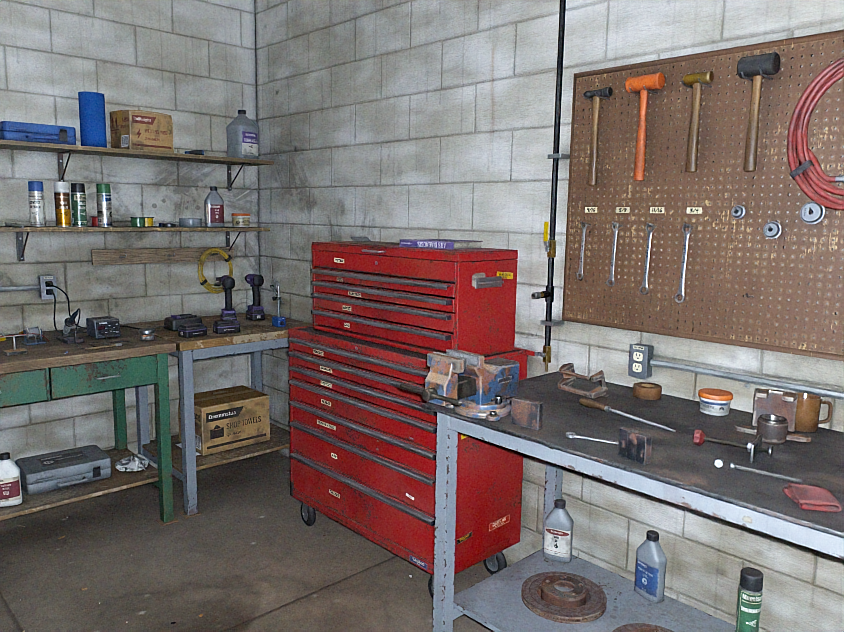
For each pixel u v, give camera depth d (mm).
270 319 3902
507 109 2712
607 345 2477
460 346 2496
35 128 3072
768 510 1392
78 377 2902
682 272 2171
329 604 2613
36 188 3212
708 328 2175
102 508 3419
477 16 2786
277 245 4041
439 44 2950
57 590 2676
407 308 2643
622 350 2437
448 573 2198
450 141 2953
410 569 2882
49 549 2997
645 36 2268
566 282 2552
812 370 1987
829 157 1886
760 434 1739
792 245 1974
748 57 1959
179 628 2446
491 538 2679
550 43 2540
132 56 3554
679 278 2230
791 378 2032
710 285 2158
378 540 2765
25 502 2962
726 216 2103
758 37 2014
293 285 3953
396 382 2561
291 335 3107
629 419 2005
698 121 2098
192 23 3750
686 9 2161
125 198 3614
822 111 1888
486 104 2788
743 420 2016
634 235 2333
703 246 2163
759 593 2044
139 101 3606
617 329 2442
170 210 3788
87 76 3417
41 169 3326
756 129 1972
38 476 3050
